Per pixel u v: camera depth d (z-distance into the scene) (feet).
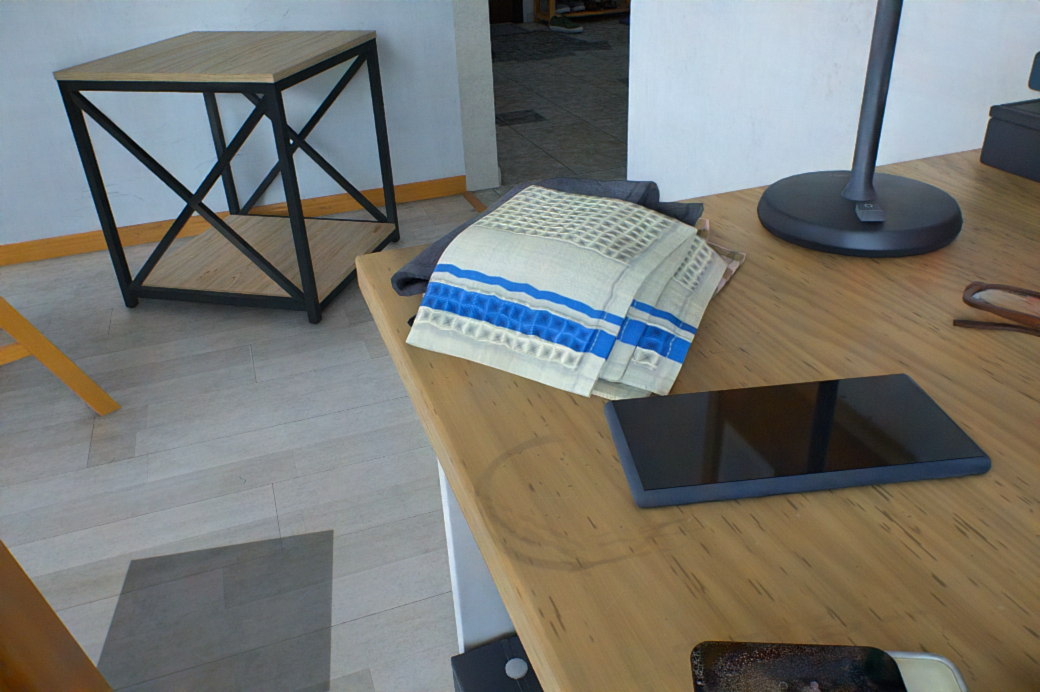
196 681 3.831
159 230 8.682
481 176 9.660
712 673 0.825
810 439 1.170
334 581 4.345
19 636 0.619
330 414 5.721
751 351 1.448
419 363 1.461
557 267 1.435
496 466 1.196
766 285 1.673
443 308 1.481
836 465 1.118
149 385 6.163
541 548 1.046
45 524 4.840
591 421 1.284
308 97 8.618
